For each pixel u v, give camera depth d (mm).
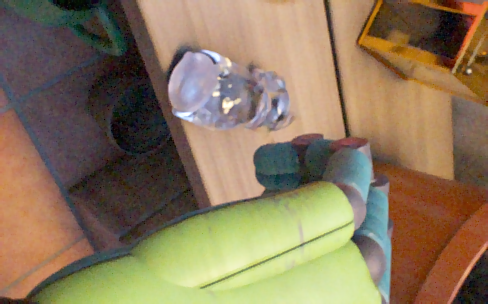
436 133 646
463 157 691
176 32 397
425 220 460
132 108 1107
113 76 1031
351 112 542
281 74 470
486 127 639
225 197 481
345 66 514
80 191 1076
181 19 395
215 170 464
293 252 161
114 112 1091
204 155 451
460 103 649
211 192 470
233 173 477
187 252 150
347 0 486
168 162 1079
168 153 1101
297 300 161
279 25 450
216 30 416
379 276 182
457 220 447
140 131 1070
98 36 860
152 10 380
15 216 1048
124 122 1095
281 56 463
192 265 149
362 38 507
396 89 572
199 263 150
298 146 221
